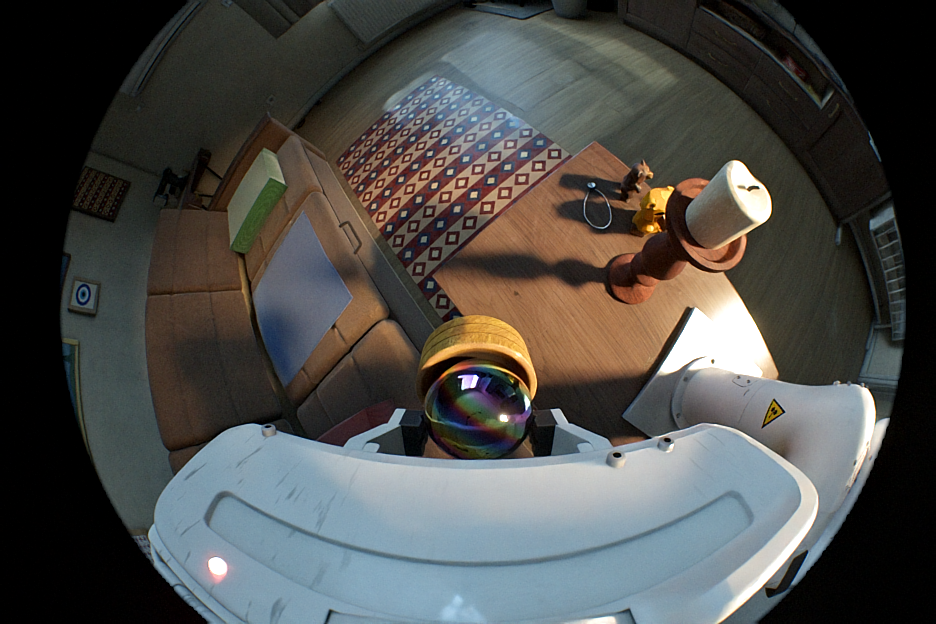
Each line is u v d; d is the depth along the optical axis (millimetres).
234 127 1169
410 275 1088
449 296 425
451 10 1359
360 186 1236
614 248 363
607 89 937
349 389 659
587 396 353
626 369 342
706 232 123
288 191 856
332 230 749
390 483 58
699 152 797
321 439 545
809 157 431
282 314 772
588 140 945
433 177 1113
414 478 61
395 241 1128
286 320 762
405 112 1229
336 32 1100
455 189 1075
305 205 800
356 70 1513
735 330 293
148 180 628
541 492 56
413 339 731
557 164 967
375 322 684
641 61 889
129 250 464
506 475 64
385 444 94
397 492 55
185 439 342
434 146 1136
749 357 278
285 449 61
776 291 650
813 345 526
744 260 718
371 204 1196
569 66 1002
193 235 715
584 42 992
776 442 94
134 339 424
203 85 602
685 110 816
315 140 1469
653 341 335
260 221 853
